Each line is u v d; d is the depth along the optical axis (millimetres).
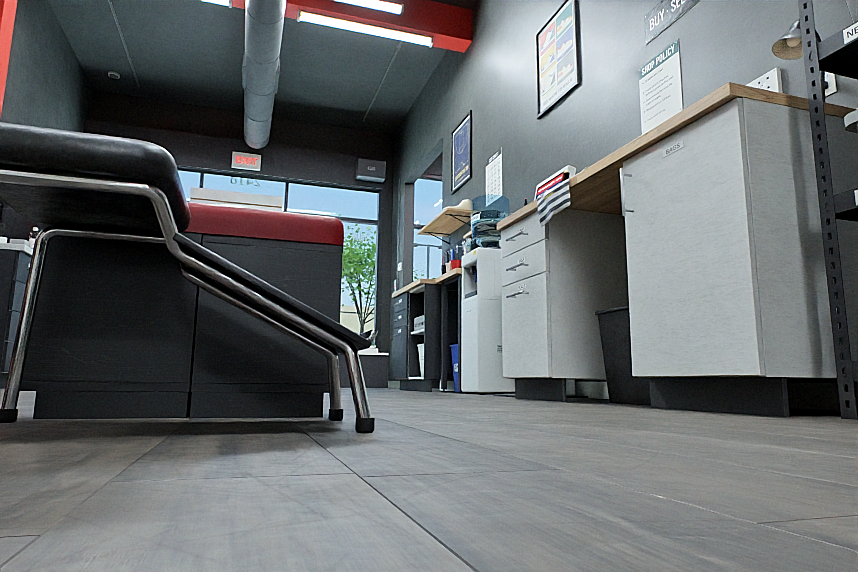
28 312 973
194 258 836
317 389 1187
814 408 1914
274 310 862
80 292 1081
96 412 1059
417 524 305
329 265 1235
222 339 1145
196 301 1154
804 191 1583
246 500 357
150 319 1111
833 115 1667
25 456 542
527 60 4156
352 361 876
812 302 1529
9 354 3553
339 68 6340
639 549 262
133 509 328
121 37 5777
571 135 3514
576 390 3270
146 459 533
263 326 1173
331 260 1238
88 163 747
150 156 772
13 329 3590
